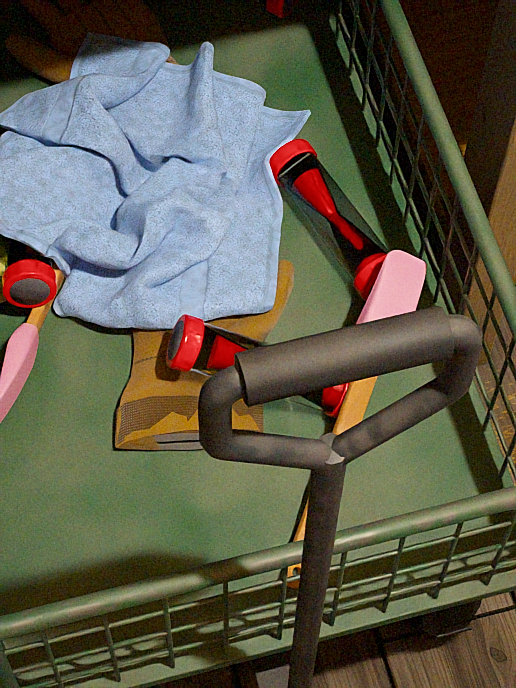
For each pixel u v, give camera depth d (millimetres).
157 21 1454
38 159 1319
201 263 1301
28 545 1223
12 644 1185
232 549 1224
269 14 1481
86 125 1325
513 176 1308
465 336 701
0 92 1432
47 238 1256
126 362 1301
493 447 1269
